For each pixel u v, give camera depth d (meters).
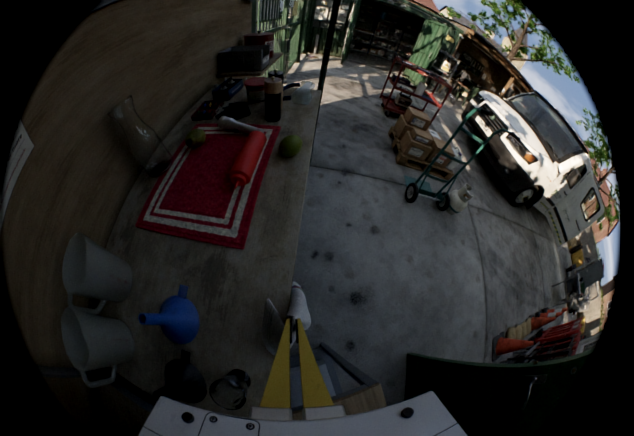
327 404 0.074
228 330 0.313
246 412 0.237
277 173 0.486
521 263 1.585
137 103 0.324
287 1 1.160
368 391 0.341
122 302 0.282
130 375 0.204
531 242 1.833
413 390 0.850
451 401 0.511
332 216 1.495
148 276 0.326
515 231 1.831
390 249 1.430
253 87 0.568
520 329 1.054
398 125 1.887
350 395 0.341
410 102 2.222
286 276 0.376
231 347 0.299
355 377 0.456
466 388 0.469
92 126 0.194
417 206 1.664
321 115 2.120
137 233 0.362
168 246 0.365
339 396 0.353
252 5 0.610
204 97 0.654
